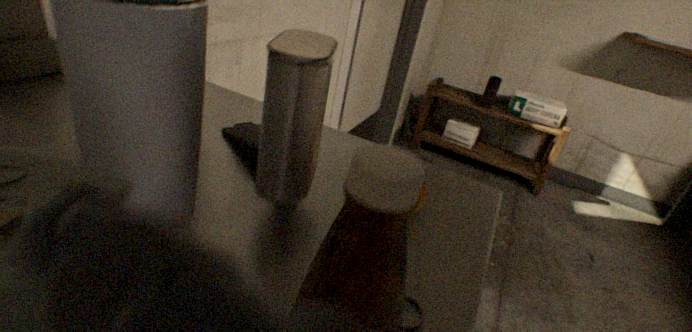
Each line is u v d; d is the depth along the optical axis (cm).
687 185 234.2
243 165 41.7
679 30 214.0
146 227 5.2
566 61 241.2
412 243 35.8
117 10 21.3
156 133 25.8
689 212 236.0
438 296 30.7
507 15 244.8
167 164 27.6
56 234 5.8
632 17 220.2
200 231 31.9
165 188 28.5
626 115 238.9
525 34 244.7
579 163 260.0
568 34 235.5
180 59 24.5
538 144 266.0
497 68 258.6
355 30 142.7
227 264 6.2
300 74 26.9
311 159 31.8
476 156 253.5
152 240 5.1
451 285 32.0
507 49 252.0
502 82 260.6
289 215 35.9
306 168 31.6
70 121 42.7
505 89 261.5
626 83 232.9
